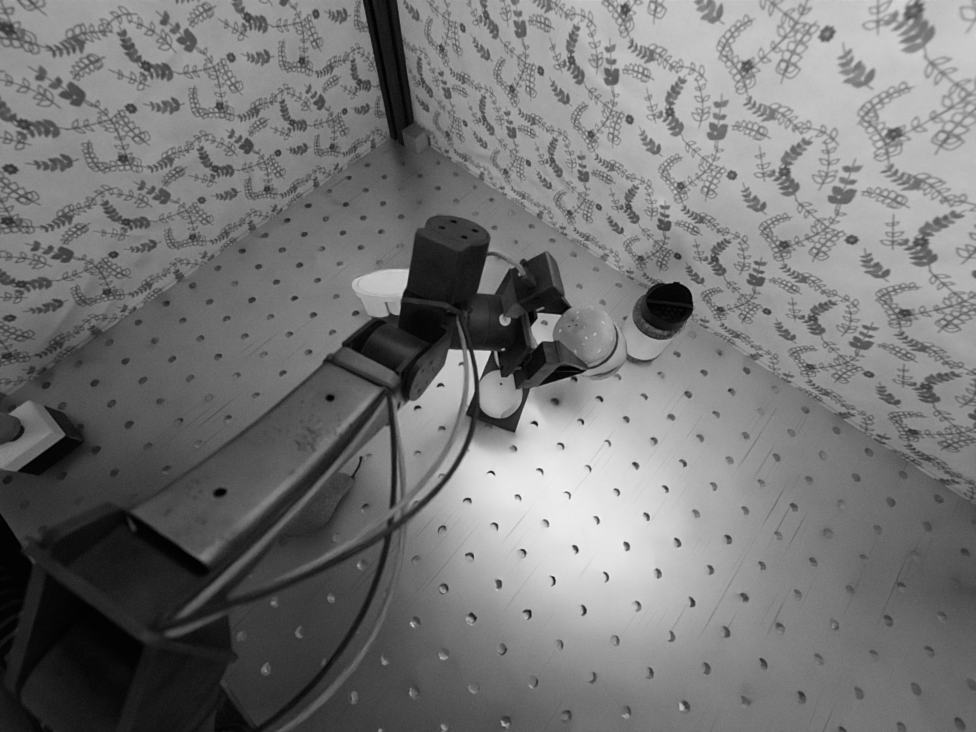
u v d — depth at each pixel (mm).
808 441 640
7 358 613
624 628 534
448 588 549
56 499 585
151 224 646
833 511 599
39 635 211
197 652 212
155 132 578
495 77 653
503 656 520
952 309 459
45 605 206
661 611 543
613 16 484
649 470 617
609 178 639
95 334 685
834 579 563
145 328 697
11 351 611
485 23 601
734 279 614
